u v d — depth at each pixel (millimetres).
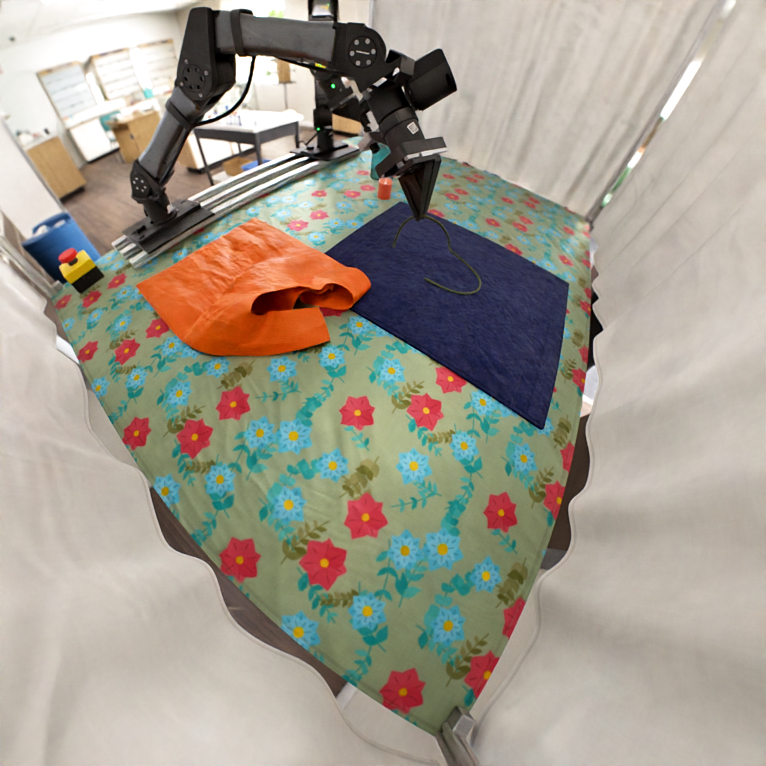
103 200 2621
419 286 446
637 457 214
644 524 158
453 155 868
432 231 549
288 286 378
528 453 297
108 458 249
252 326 331
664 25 234
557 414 326
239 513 259
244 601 799
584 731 80
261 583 223
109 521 180
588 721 84
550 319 420
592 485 259
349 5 2238
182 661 119
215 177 2225
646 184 418
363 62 239
